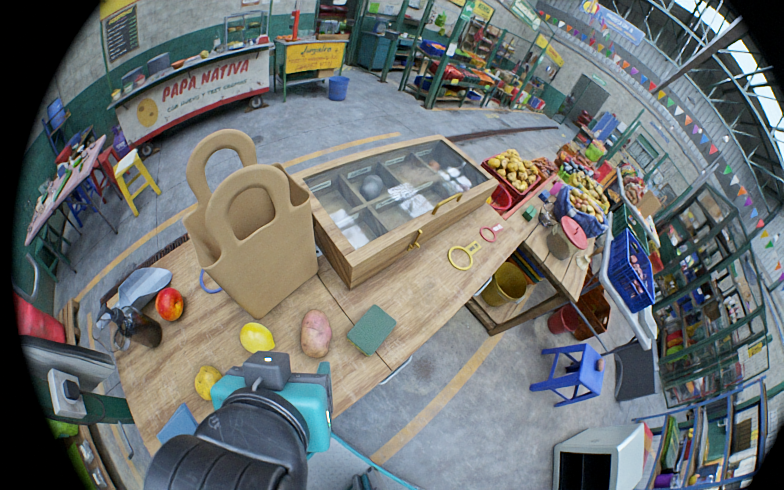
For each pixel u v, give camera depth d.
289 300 0.446
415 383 1.164
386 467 0.859
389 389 1.108
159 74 0.709
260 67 1.623
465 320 1.466
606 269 1.069
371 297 0.511
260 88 1.845
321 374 0.175
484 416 1.146
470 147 2.806
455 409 1.134
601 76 4.516
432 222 0.540
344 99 2.663
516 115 4.905
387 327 0.453
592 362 1.075
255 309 0.362
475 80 3.211
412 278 0.568
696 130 1.651
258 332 0.344
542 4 4.106
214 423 0.073
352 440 0.901
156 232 1.003
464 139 2.895
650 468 0.943
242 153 0.257
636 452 0.615
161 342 0.274
